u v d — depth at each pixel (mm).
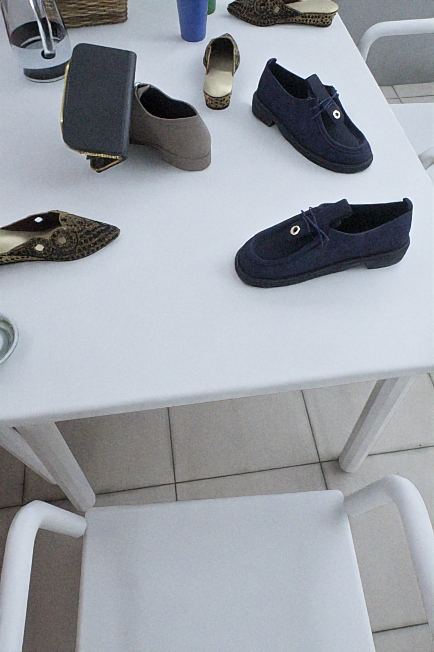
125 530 804
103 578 765
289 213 801
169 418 1361
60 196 817
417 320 689
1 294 706
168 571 771
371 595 1131
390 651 1072
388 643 1080
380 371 649
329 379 644
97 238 735
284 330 678
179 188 831
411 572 1158
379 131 921
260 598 752
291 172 856
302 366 647
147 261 743
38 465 1153
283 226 716
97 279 723
